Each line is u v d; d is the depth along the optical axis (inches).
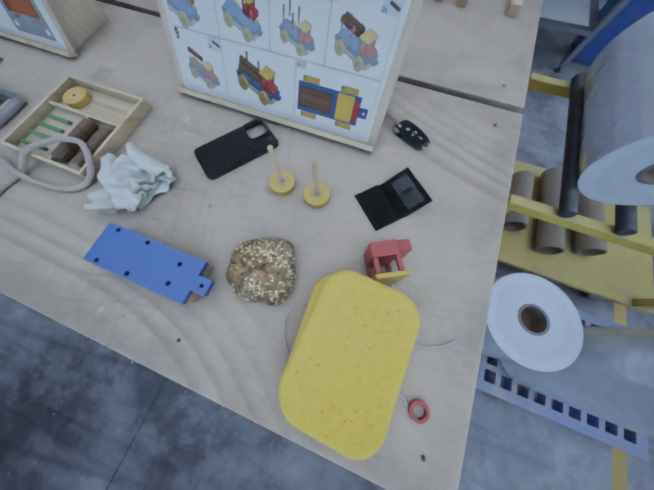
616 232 23.68
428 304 12.64
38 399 38.89
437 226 14.08
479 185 14.93
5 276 13.49
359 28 11.70
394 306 9.75
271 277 11.93
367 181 15.15
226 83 16.16
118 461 36.06
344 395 8.76
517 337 23.27
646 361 19.35
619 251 38.59
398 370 9.00
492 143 15.95
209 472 35.46
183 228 14.29
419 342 12.04
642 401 19.11
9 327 42.63
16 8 17.93
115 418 37.87
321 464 35.56
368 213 14.27
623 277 37.23
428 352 11.89
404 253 11.91
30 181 15.00
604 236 24.63
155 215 14.60
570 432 36.36
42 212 14.78
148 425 37.49
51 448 36.72
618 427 31.99
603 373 21.82
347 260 13.49
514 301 24.37
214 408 38.10
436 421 10.95
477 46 19.04
